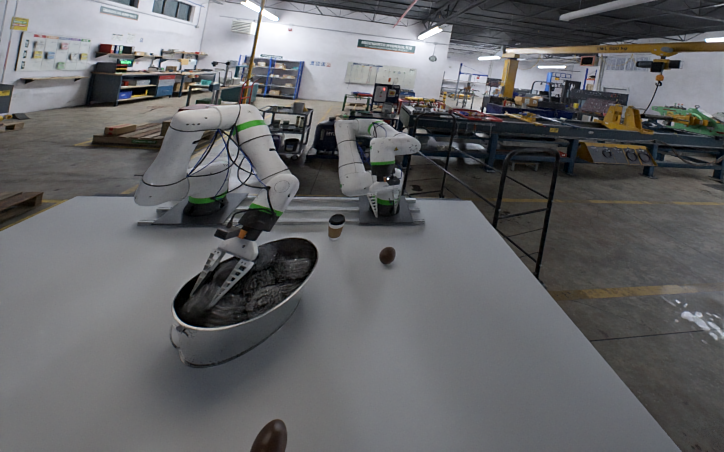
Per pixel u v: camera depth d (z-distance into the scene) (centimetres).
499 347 68.4
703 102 712.7
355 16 944.1
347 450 47.3
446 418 53.1
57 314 65.2
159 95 645.7
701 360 136.0
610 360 131.2
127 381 53.7
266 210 73.7
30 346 58.0
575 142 411.0
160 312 68.3
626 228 262.2
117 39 568.3
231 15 873.6
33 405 48.8
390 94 407.7
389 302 78.3
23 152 290.2
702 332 152.6
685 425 108.1
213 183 108.1
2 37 388.1
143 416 48.9
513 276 94.0
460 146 410.2
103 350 58.6
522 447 50.1
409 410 53.8
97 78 529.3
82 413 48.5
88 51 511.1
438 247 105.6
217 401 52.1
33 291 70.3
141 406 50.2
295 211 119.4
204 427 48.3
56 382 52.4
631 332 147.8
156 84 632.5
